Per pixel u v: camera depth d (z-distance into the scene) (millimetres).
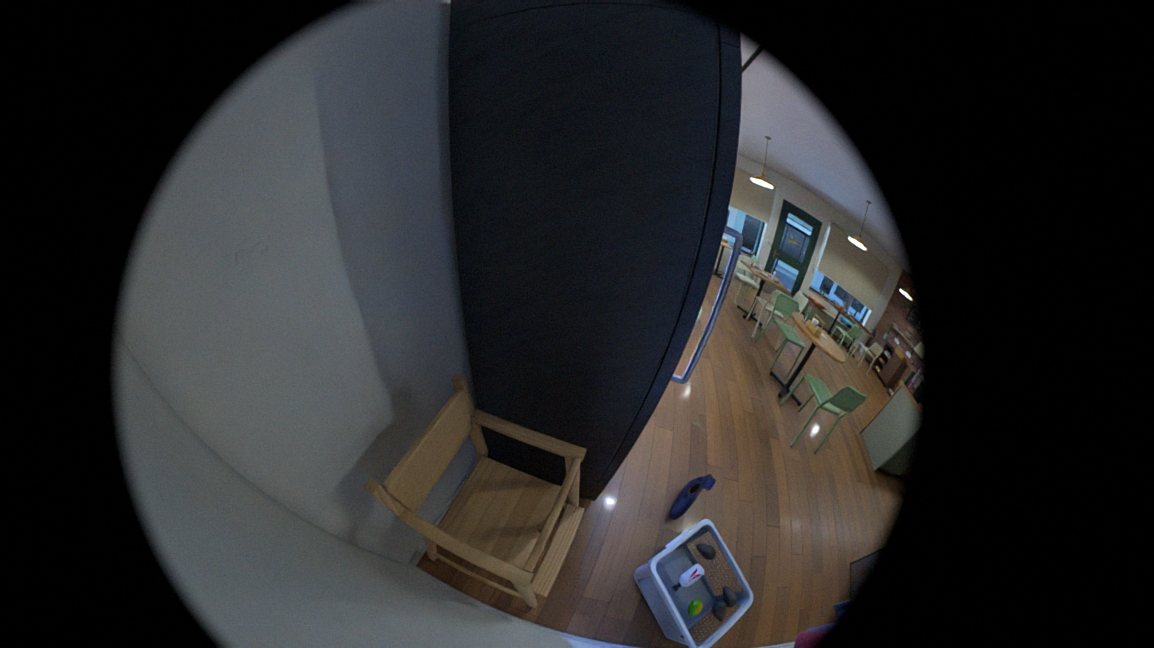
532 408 900
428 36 199
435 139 433
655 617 704
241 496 195
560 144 361
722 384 1831
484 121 367
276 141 151
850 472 863
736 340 2353
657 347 559
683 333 505
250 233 196
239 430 251
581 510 895
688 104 200
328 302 390
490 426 696
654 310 509
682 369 1972
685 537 797
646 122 264
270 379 307
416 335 670
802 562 599
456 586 895
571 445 646
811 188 1750
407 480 493
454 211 550
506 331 733
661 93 208
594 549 1032
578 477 742
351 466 542
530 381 819
